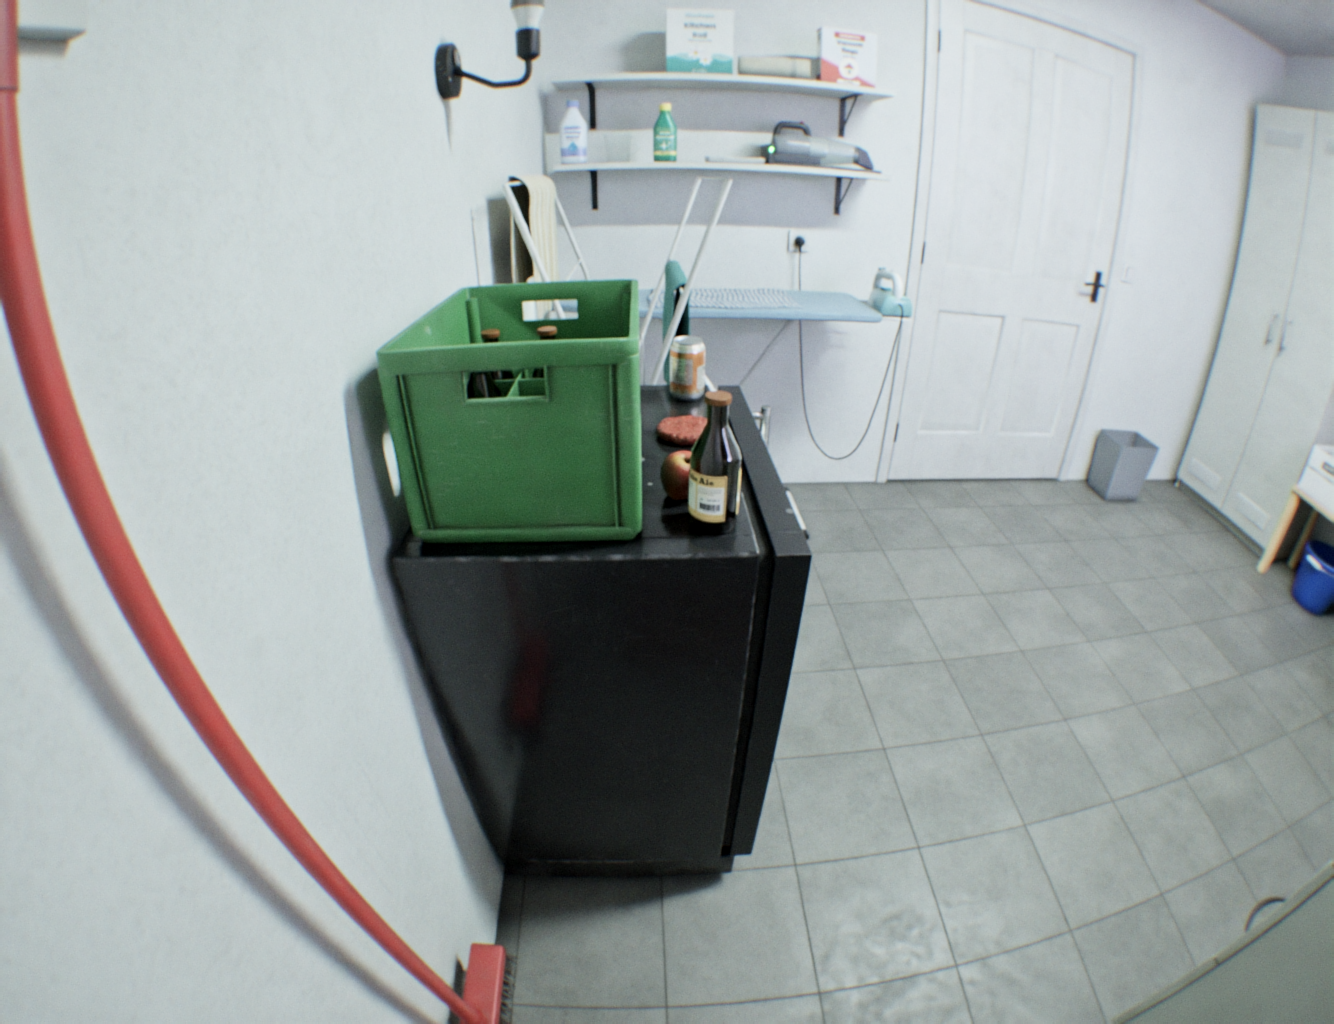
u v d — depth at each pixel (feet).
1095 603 6.235
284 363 1.590
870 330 7.683
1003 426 8.502
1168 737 4.416
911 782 4.436
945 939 3.250
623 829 3.375
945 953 3.160
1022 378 8.077
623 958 3.304
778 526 2.524
